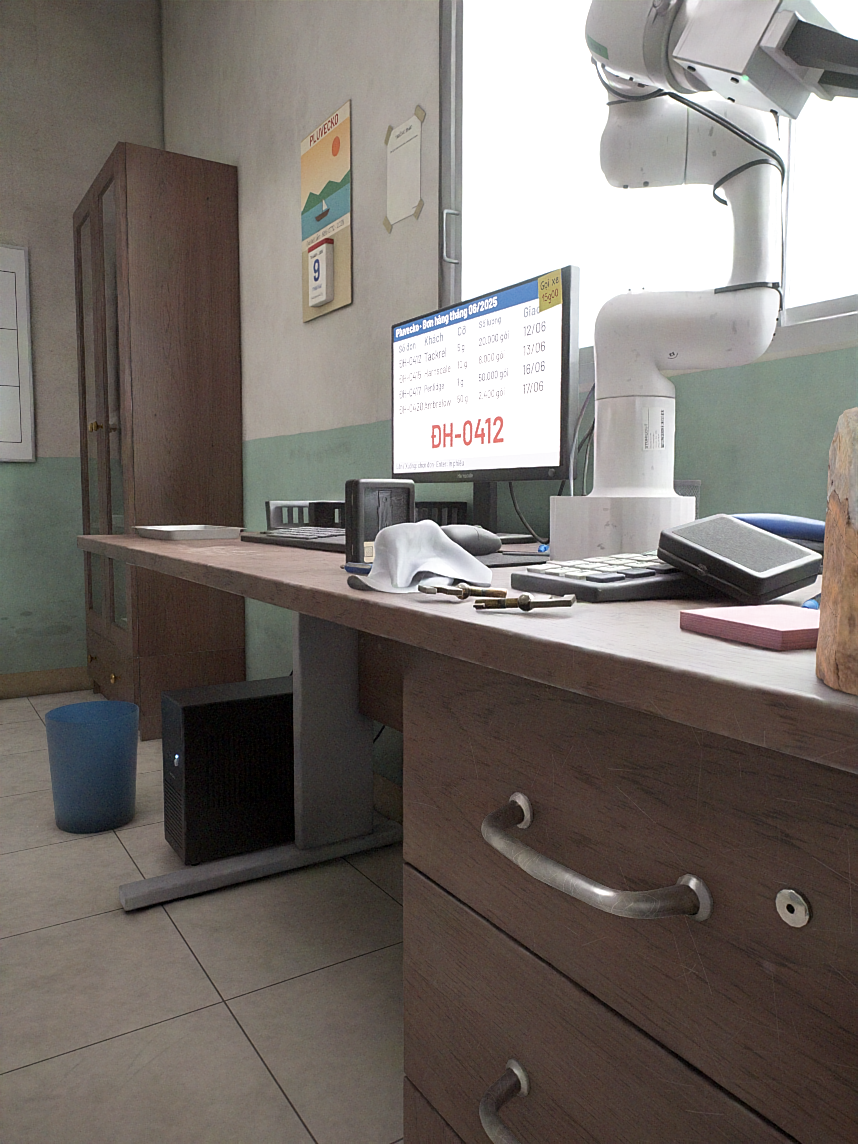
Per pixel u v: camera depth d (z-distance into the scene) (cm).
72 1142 104.3
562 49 148.3
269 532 136.7
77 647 344.5
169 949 148.7
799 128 113.7
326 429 230.1
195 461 277.1
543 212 154.4
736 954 37.1
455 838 55.9
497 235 166.3
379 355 203.5
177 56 328.5
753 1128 36.7
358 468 214.7
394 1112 109.4
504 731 50.8
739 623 43.4
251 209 269.4
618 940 43.3
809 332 109.1
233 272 279.4
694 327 80.1
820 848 33.4
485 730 52.5
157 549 117.4
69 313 334.1
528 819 48.8
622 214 138.0
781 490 112.4
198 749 179.2
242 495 286.6
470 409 137.1
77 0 327.6
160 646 275.2
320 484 234.3
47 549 335.7
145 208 263.0
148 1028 126.7
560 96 149.2
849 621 31.8
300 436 244.4
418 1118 61.7
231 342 280.8
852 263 108.3
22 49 318.6
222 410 280.8
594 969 44.9
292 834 192.6
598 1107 45.1
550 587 64.2
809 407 108.5
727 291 79.7
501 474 131.0
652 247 132.9
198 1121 107.8
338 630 181.3
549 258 153.6
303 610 70.5
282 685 196.8
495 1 163.6
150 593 272.3
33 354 328.2
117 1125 107.1
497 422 131.1
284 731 189.7
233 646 288.7
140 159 261.1
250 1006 132.2
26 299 323.4
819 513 108.0
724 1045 37.9
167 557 105.6
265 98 255.9
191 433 275.7
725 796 37.2
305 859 179.8
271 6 249.3
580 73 144.8
